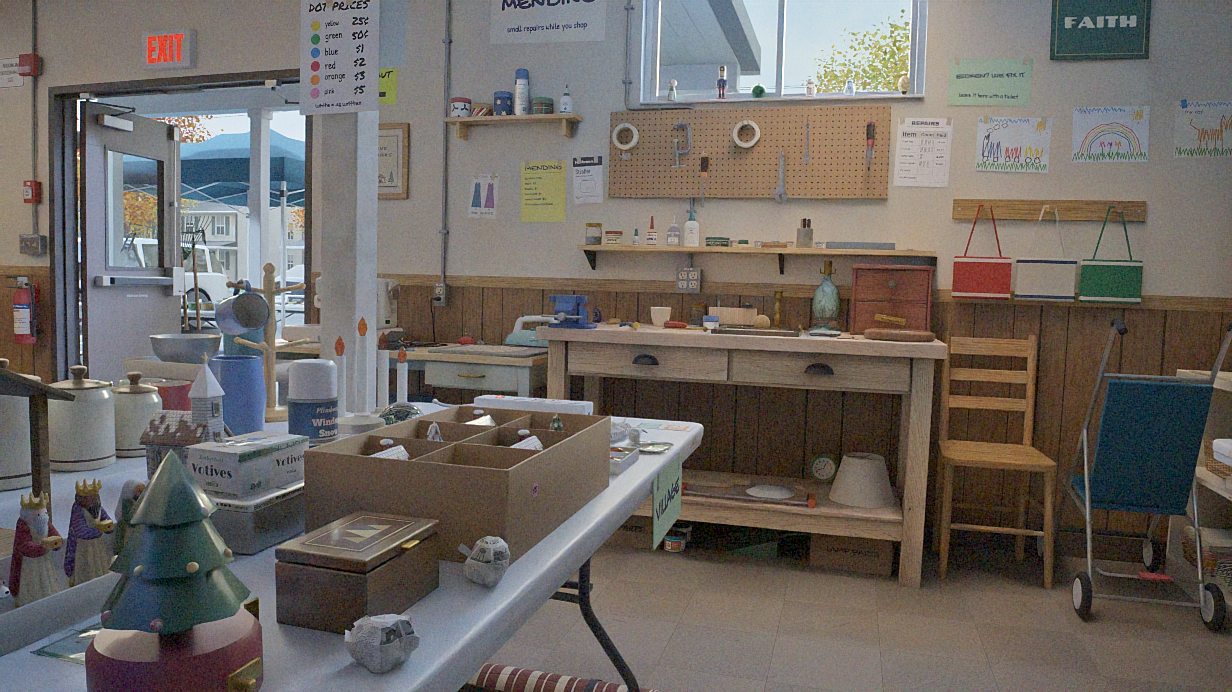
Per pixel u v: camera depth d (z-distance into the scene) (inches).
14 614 25.62
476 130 152.51
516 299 152.52
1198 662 91.90
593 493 47.22
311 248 163.66
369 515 32.92
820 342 114.60
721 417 143.74
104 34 174.47
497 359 128.86
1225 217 120.97
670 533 130.34
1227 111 119.86
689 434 68.85
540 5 147.50
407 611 30.42
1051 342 128.73
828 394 138.59
